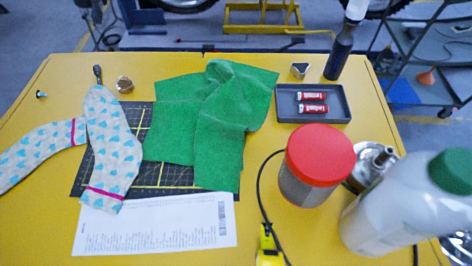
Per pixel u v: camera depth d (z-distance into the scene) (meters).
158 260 0.307
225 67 0.443
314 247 0.316
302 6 2.182
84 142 0.395
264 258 0.268
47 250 0.310
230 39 1.919
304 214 0.340
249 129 0.381
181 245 0.317
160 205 0.343
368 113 0.436
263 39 1.920
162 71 0.493
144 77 0.484
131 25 2.002
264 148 0.397
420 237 0.209
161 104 0.417
